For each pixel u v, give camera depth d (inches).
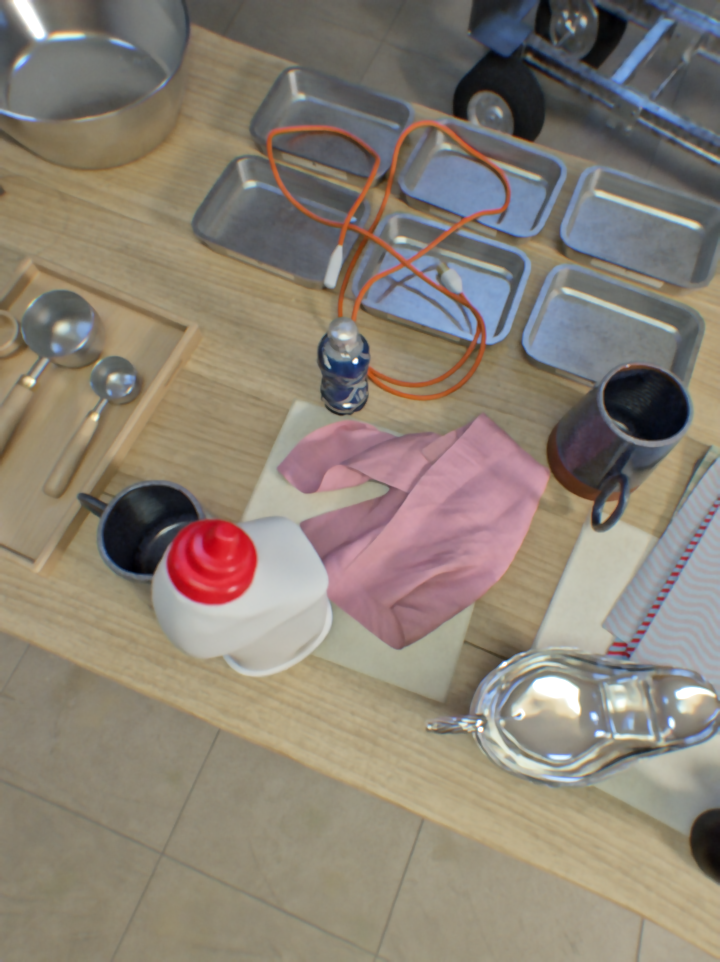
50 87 28.28
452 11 80.14
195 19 77.94
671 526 22.51
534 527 22.55
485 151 27.73
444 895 48.32
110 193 26.75
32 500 22.02
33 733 51.02
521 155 27.23
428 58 77.51
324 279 24.00
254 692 20.38
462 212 25.68
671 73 65.84
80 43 29.15
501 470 22.78
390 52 77.61
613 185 27.10
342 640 20.99
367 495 22.72
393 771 19.77
